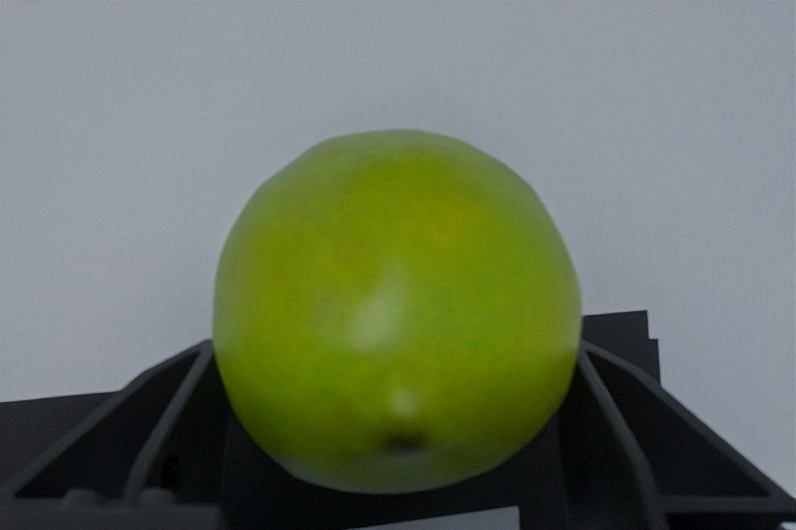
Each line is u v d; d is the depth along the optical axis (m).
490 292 0.093
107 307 0.150
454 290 0.091
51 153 0.148
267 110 0.156
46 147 0.148
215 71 0.154
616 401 0.123
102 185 0.150
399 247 0.091
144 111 0.151
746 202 0.179
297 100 0.158
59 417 0.148
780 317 0.181
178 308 0.153
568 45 0.170
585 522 0.115
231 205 0.155
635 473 0.091
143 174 0.151
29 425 0.147
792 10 0.182
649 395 0.114
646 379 0.115
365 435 0.094
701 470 0.110
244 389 0.100
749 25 0.179
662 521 0.086
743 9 0.179
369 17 0.161
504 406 0.098
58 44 0.148
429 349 0.091
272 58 0.157
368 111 0.161
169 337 0.152
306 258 0.094
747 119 0.179
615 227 0.172
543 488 0.168
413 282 0.090
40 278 0.147
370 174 0.099
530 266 0.098
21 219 0.147
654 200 0.174
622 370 0.118
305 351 0.091
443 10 0.164
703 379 0.177
